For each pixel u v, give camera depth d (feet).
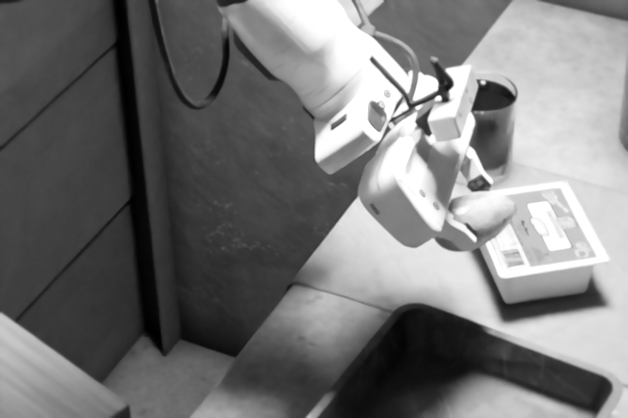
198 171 8.752
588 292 5.590
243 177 8.621
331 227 8.535
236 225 8.857
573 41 6.855
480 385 5.231
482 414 5.129
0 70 7.449
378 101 4.757
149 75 8.413
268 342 5.429
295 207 8.572
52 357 5.526
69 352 8.881
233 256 9.010
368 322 5.498
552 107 6.475
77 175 8.393
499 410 5.142
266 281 9.004
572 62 6.729
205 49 8.223
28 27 7.563
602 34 6.894
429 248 5.794
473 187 5.166
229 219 8.855
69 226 8.458
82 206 8.526
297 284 5.659
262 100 8.244
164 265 9.161
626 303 5.541
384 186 4.734
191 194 8.880
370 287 5.633
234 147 8.525
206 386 9.299
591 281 5.635
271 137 8.363
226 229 8.912
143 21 8.205
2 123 7.580
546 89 6.576
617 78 6.629
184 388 9.289
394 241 5.828
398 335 5.289
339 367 5.328
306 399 5.215
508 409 5.144
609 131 6.339
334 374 5.303
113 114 8.564
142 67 8.323
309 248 8.700
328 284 5.650
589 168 6.153
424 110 4.879
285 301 5.590
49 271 8.395
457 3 7.360
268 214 8.695
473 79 4.941
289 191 8.525
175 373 9.388
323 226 8.558
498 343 5.198
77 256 8.680
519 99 6.524
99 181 8.619
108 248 8.970
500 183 6.084
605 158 6.201
